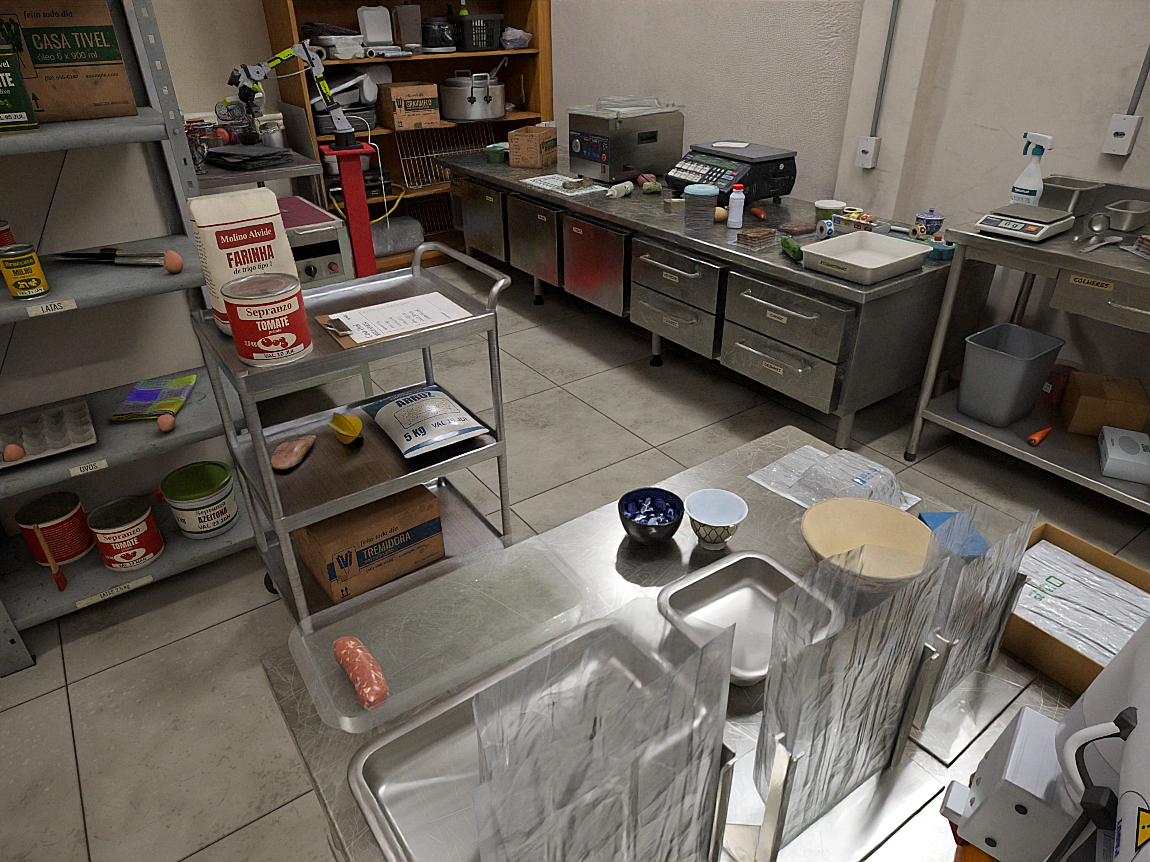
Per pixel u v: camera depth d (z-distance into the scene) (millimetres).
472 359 3611
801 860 629
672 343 3738
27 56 1640
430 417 1925
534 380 3398
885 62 2864
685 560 975
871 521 969
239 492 2386
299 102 4120
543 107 4866
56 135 1551
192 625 2082
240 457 1904
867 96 2988
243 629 2065
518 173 4027
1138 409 2369
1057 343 2500
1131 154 2411
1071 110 2511
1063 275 2131
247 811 1596
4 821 1586
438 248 2013
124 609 2142
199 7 3988
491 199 3970
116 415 2005
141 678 1920
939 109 2868
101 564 2087
